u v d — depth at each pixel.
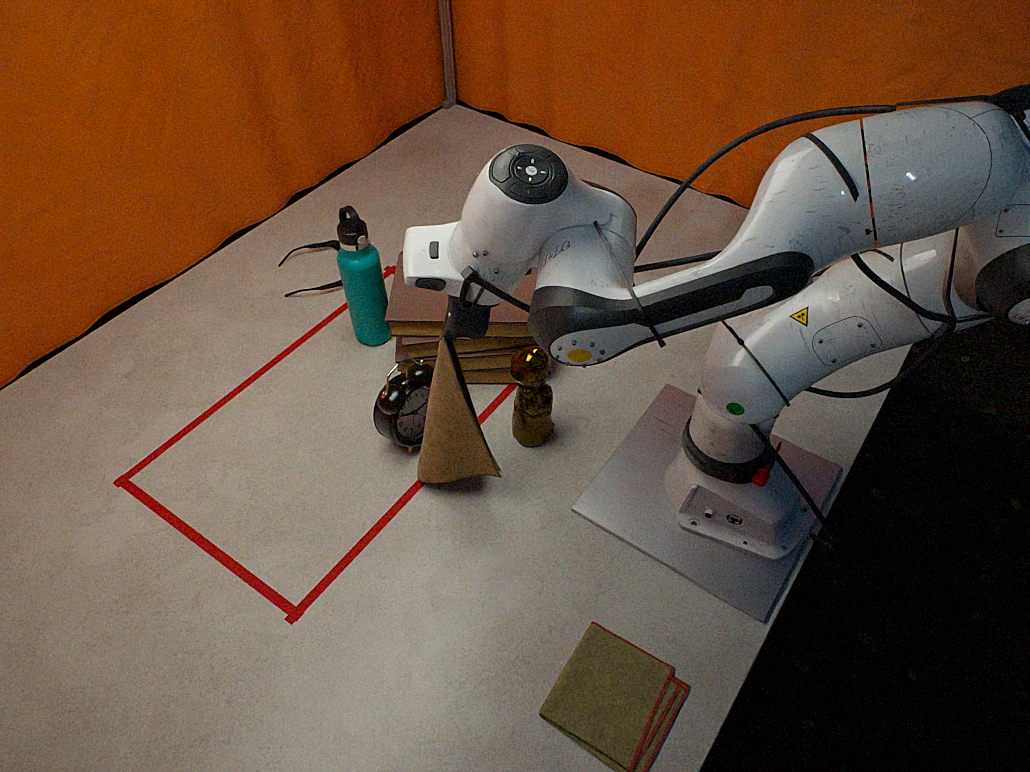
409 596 1.051
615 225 0.706
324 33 1.576
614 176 1.764
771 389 0.816
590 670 0.973
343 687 0.967
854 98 1.405
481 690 0.964
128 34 1.238
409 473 1.192
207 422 1.264
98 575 1.074
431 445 1.096
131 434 1.246
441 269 0.762
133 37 1.248
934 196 0.571
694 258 0.751
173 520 1.134
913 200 0.576
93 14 1.179
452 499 1.159
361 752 0.914
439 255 0.767
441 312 1.212
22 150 1.192
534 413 1.162
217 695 0.960
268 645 1.004
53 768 0.902
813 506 0.906
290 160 1.662
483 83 1.921
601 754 0.908
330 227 1.631
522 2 1.708
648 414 1.263
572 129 1.833
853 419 1.266
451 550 1.100
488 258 0.717
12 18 1.096
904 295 0.720
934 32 1.262
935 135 0.564
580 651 0.987
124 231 1.394
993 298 0.614
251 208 1.613
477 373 1.304
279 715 0.943
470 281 0.736
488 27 1.809
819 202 0.597
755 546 1.084
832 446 1.227
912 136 0.571
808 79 1.435
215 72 1.398
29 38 1.125
